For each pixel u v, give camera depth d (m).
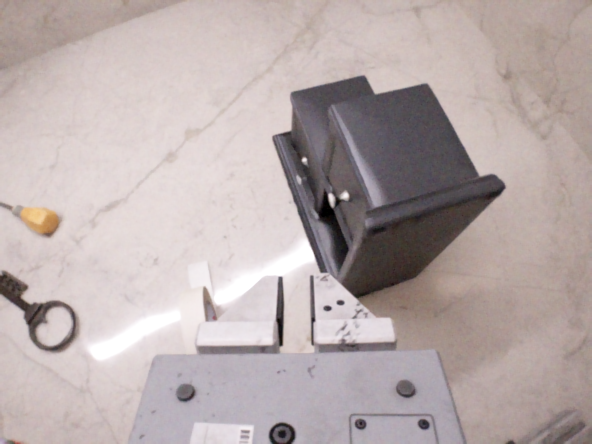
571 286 0.505
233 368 0.152
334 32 0.656
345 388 0.144
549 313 0.492
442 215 0.303
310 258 0.515
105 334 0.477
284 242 0.523
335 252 0.498
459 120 0.596
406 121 0.339
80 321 0.482
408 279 0.502
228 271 0.508
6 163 0.561
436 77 0.625
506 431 0.442
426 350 0.156
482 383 0.462
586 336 0.481
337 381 0.146
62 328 0.479
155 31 0.654
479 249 0.522
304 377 0.148
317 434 0.131
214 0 0.682
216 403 0.140
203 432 0.132
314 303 0.187
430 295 0.500
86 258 0.511
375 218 0.282
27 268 0.505
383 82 0.619
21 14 0.568
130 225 0.529
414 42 0.651
